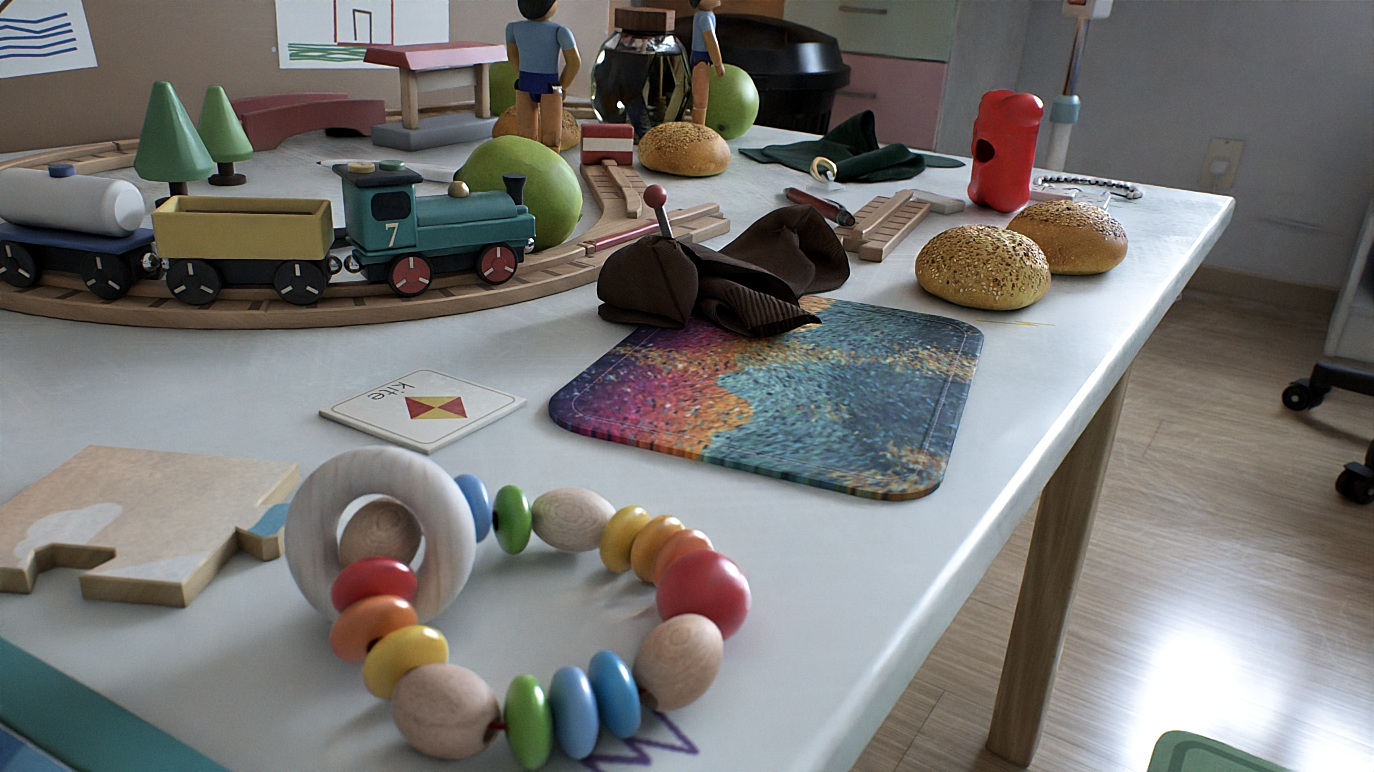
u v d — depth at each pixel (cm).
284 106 81.2
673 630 24.0
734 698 25.1
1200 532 149.7
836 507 34.0
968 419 41.1
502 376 42.4
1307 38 236.3
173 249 44.0
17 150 76.5
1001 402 42.9
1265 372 211.7
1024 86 272.1
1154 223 74.9
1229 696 116.2
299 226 44.5
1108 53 259.0
